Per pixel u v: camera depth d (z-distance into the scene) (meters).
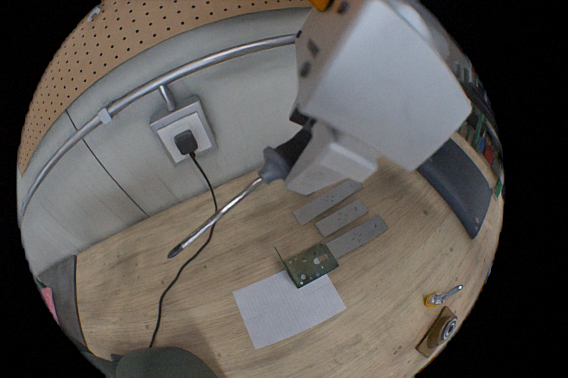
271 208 0.468
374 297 0.291
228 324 0.315
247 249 0.413
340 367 0.218
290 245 0.400
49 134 0.236
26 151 0.177
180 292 0.370
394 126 0.053
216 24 0.275
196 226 0.476
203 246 0.430
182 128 0.346
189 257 0.423
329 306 0.304
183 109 0.330
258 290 0.352
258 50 0.309
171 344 0.291
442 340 0.125
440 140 0.051
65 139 0.275
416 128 0.051
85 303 0.353
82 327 0.288
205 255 0.421
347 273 0.336
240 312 0.328
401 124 0.052
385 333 0.236
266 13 0.286
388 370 0.173
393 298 0.276
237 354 0.272
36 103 0.141
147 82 0.279
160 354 0.141
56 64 0.131
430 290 0.252
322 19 0.058
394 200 0.407
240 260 0.400
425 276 0.276
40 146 0.230
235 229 0.450
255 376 0.237
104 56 0.208
